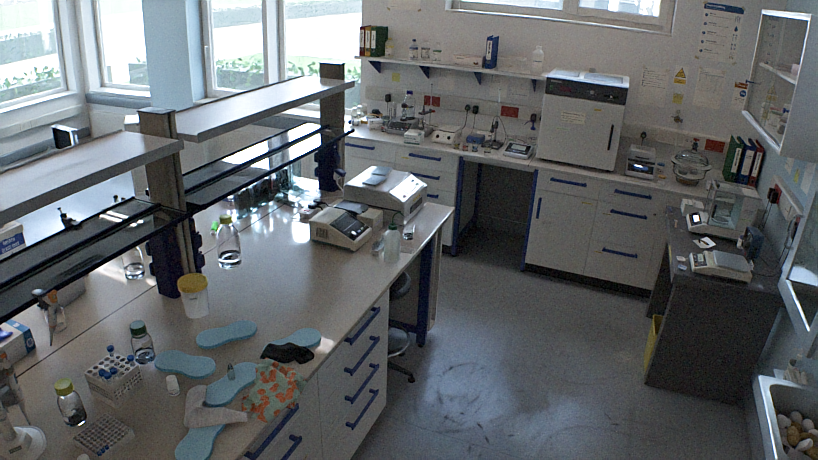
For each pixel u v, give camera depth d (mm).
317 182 3251
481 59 4135
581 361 3194
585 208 3735
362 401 2328
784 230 2826
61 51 6018
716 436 2604
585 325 3543
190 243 2037
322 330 1918
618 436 2631
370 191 2719
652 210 3551
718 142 3785
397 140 4134
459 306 3706
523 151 3867
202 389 1568
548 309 3708
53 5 5739
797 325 1942
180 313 1958
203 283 1895
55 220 4628
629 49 3851
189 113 2116
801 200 2624
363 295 2141
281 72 5320
